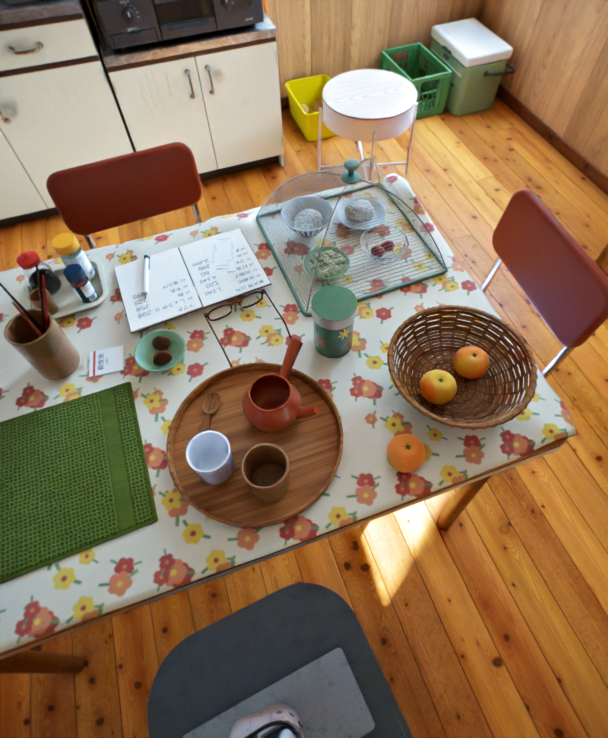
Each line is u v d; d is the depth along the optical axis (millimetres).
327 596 1042
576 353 1732
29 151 1923
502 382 846
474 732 1142
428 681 1198
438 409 837
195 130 2081
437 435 811
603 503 1431
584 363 1707
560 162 2357
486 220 2138
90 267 1010
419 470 777
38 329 870
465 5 2588
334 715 918
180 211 2227
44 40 1658
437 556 1361
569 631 1251
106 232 2160
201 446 753
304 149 2474
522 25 2402
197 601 1313
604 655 1221
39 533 734
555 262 962
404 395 771
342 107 1940
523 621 1266
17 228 2191
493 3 2544
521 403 760
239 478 770
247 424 823
